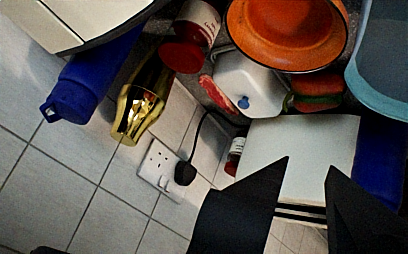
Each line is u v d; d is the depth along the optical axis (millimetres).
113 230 671
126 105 601
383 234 98
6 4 426
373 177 480
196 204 854
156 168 743
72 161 607
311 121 689
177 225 804
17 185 535
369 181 479
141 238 723
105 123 658
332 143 639
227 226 94
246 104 641
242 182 126
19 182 538
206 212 96
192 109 844
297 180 640
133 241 707
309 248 1363
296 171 650
